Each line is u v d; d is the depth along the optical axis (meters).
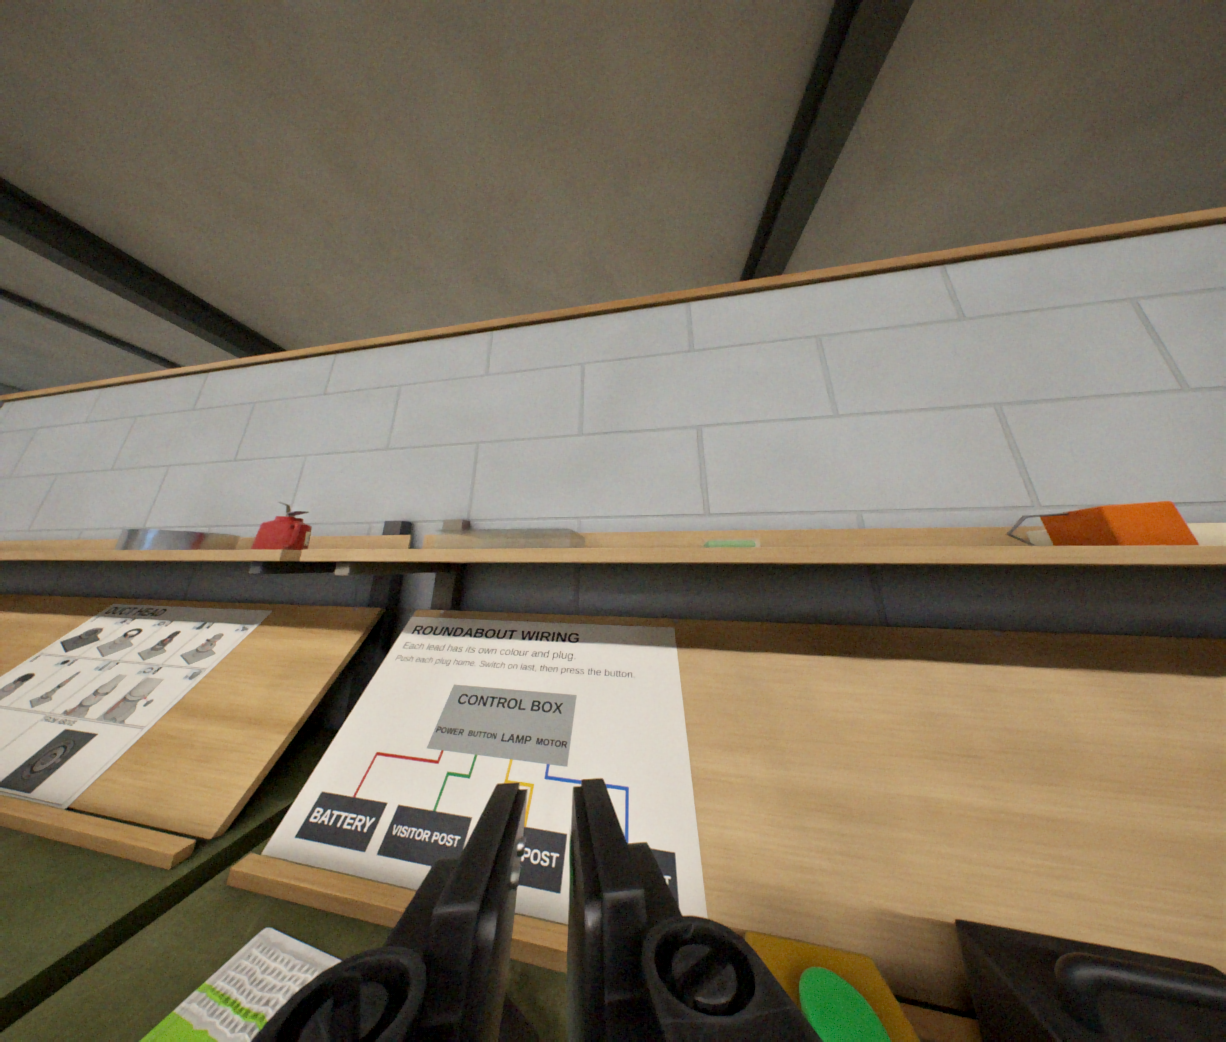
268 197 1.118
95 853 0.271
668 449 0.504
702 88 0.857
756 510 0.453
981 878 0.209
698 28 0.761
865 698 0.297
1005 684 0.291
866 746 0.270
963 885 0.208
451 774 0.294
